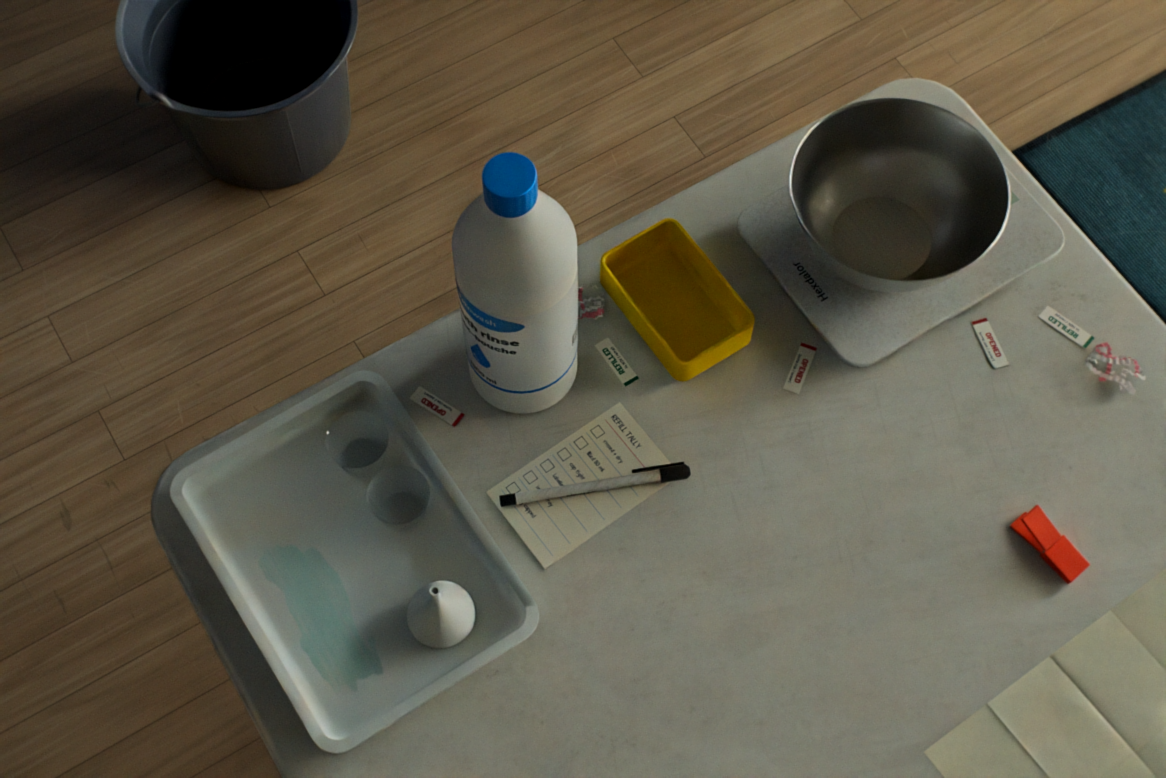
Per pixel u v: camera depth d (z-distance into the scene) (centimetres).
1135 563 112.5
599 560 112.9
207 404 200.6
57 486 195.7
